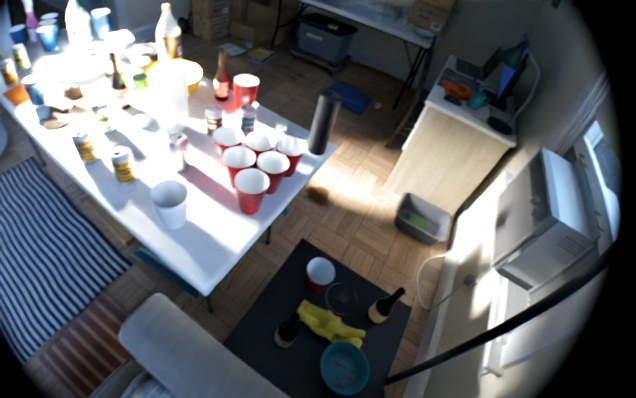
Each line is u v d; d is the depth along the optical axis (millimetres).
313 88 3024
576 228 711
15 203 1522
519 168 1357
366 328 975
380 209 1985
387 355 919
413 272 1676
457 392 878
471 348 605
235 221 853
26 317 1133
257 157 935
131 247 1499
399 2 3056
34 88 992
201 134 1100
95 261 1397
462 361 972
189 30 3601
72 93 1122
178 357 673
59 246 1411
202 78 1388
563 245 749
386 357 914
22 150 1811
